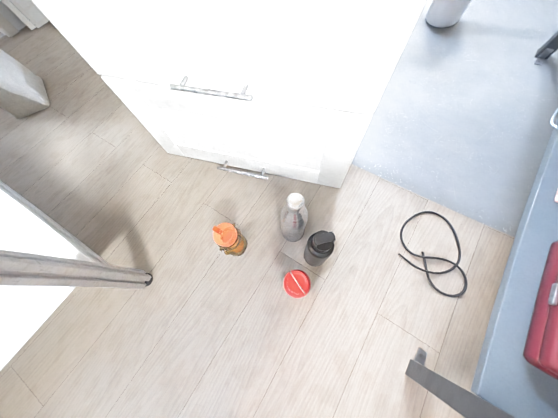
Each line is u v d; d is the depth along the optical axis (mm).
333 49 411
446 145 900
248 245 820
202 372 689
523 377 441
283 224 647
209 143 838
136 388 690
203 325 736
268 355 689
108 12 474
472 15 1150
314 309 725
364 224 812
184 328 737
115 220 906
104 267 620
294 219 596
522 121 909
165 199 921
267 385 663
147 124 823
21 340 546
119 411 674
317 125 590
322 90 489
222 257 812
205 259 815
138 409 671
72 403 693
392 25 352
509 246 746
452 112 954
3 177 1033
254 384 666
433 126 937
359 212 830
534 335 449
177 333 734
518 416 423
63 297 578
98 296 800
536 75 983
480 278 718
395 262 756
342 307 720
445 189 834
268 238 823
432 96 994
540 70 990
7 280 413
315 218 836
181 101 652
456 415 609
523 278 499
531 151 860
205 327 733
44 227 653
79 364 728
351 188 867
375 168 890
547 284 476
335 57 423
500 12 1137
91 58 598
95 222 910
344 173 762
